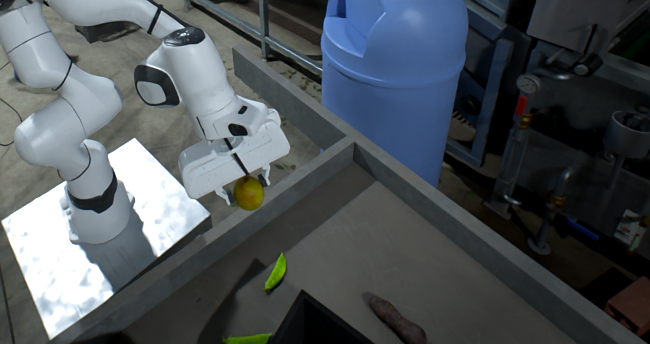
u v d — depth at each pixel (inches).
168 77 27.32
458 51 51.12
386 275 33.56
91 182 37.77
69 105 35.62
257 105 27.42
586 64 46.36
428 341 29.50
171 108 97.48
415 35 48.92
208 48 26.58
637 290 52.10
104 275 37.45
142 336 31.83
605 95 50.99
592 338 27.57
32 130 33.65
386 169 39.77
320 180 41.49
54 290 36.81
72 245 40.43
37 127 33.82
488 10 59.37
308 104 48.42
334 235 36.99
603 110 51.66
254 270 35.15
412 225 36.93
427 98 52.34
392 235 36.36
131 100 101.89
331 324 26.96
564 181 54.46
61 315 34.92
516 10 75.08
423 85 50.99
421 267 33.79
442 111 54.39
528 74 52.83
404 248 35.26
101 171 38.20
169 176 46.48
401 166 39.28
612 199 52.25
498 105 61.52
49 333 33.84
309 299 27.74
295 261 35.40
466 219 34.04
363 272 33.96
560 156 55.55
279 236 37.54
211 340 31.05
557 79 51.23
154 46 122.86
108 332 31.57
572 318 28.31
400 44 49.51
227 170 28.61
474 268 33.29
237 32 124.12
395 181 39.17
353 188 40.96
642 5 53.29
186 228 40.58
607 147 47.15
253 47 115.98
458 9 50.19
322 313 27.17
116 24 132.41
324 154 41.69
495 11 57.42
